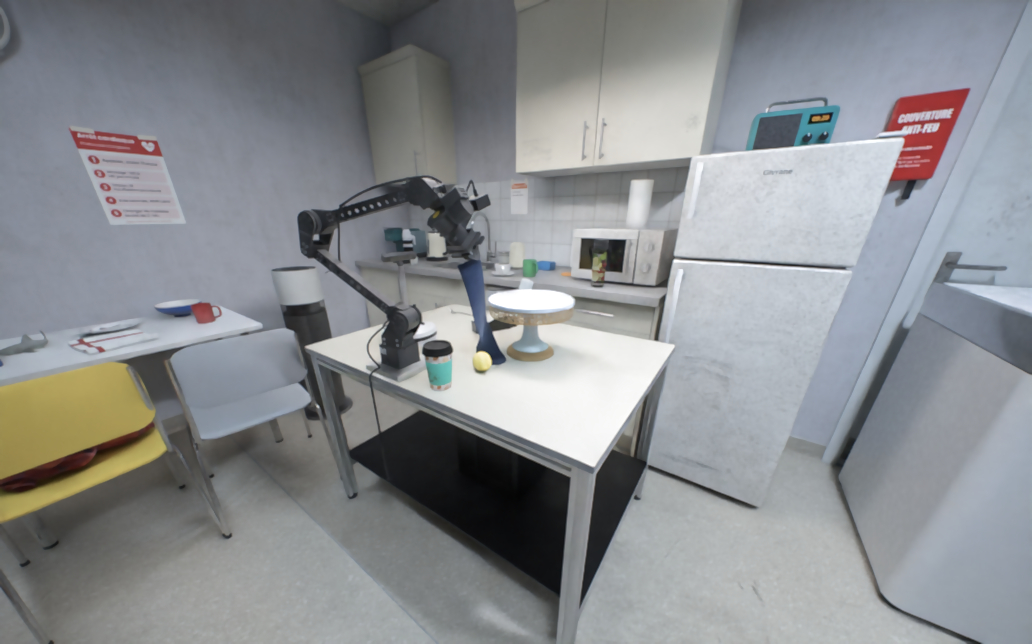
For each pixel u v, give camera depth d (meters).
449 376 0.970
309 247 1.015
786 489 1.645
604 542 1.122
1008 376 0.885
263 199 2.208
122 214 1.742
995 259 1.328
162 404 2.035
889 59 1.292
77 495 1.626
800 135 1.245
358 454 1.541
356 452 1.554
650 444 1.451
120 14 1.601
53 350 1.407
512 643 1.057
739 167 1.168
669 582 1.230
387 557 1.325
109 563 1.306
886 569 1.168
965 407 1.000
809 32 1.386
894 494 1.223
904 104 1.280
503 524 1.189
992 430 0.896
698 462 1.587
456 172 2.647
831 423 1.754
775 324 1.248
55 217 1.583
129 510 1.542
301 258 2.471
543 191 2.274
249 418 1.448
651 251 1.608
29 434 0.954
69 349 1.417
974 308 1.060
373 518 1.496
